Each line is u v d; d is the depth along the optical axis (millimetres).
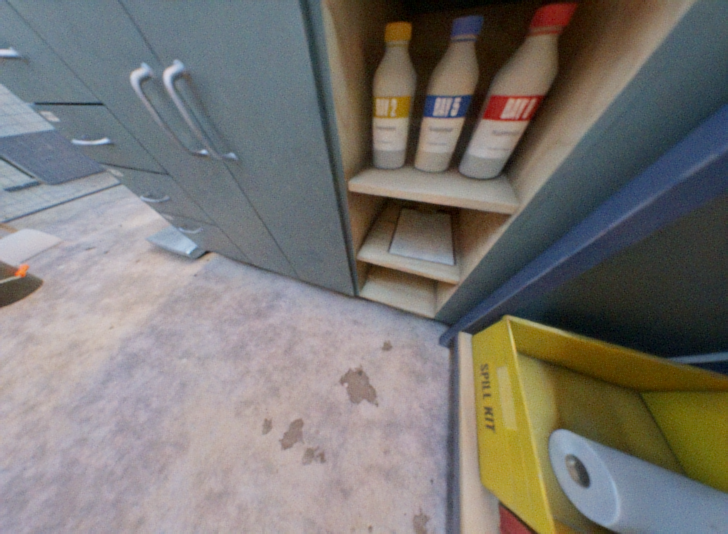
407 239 576
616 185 209
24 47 337
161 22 229
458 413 405
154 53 265
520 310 448
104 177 2039
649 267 266
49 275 990
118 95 347
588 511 262
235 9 196
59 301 867
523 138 319
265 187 404
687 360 374
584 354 359
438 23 464
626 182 204
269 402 572
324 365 642
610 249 204
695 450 311
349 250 509
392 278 777
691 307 290
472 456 340
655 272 268
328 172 315
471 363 449
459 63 253
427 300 697
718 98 147
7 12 294
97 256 1090
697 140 141
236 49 224
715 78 141
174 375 633
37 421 556
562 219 257
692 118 159
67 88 381
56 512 435
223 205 531
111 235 1240
